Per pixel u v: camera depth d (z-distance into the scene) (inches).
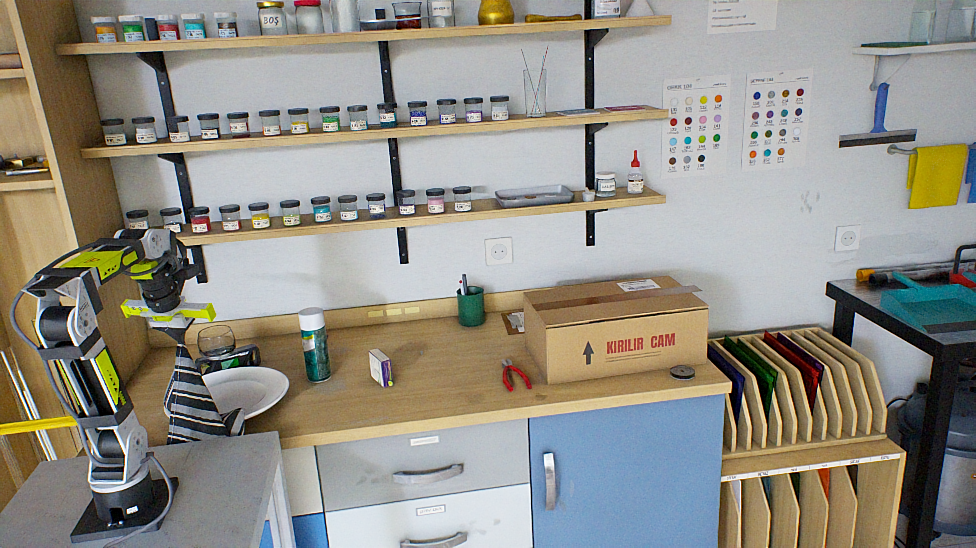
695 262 92.91
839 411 82.01
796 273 95.73
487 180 85.27
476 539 71.88
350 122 75.20
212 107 78.06
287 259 84.43
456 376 73.53
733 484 82.84
